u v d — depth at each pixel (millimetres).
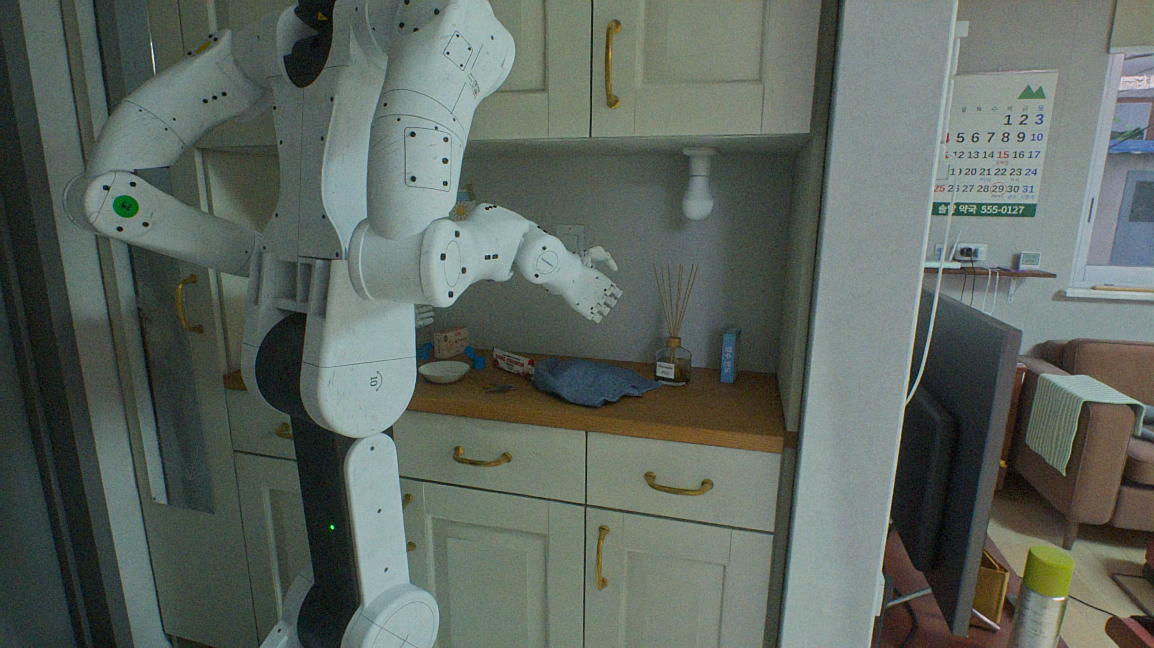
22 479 1276
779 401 1121
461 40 587
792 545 921
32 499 1297
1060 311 2640
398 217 551
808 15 826
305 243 760
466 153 1272
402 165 546
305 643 895
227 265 905
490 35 625
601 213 1341
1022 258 2600
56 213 1215
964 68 2552
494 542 1165
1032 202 2578
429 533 1207
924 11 729
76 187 758
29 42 1145
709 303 1315
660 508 1047
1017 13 2458
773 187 1229
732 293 1297
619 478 1057
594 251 1019
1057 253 2597
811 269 913
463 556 1191
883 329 819
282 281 813
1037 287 2646
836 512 890
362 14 672
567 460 1079
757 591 1028
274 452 1274
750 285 1283
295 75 765
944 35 728
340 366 731
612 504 1072
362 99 734
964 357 1069
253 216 1310
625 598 1113
